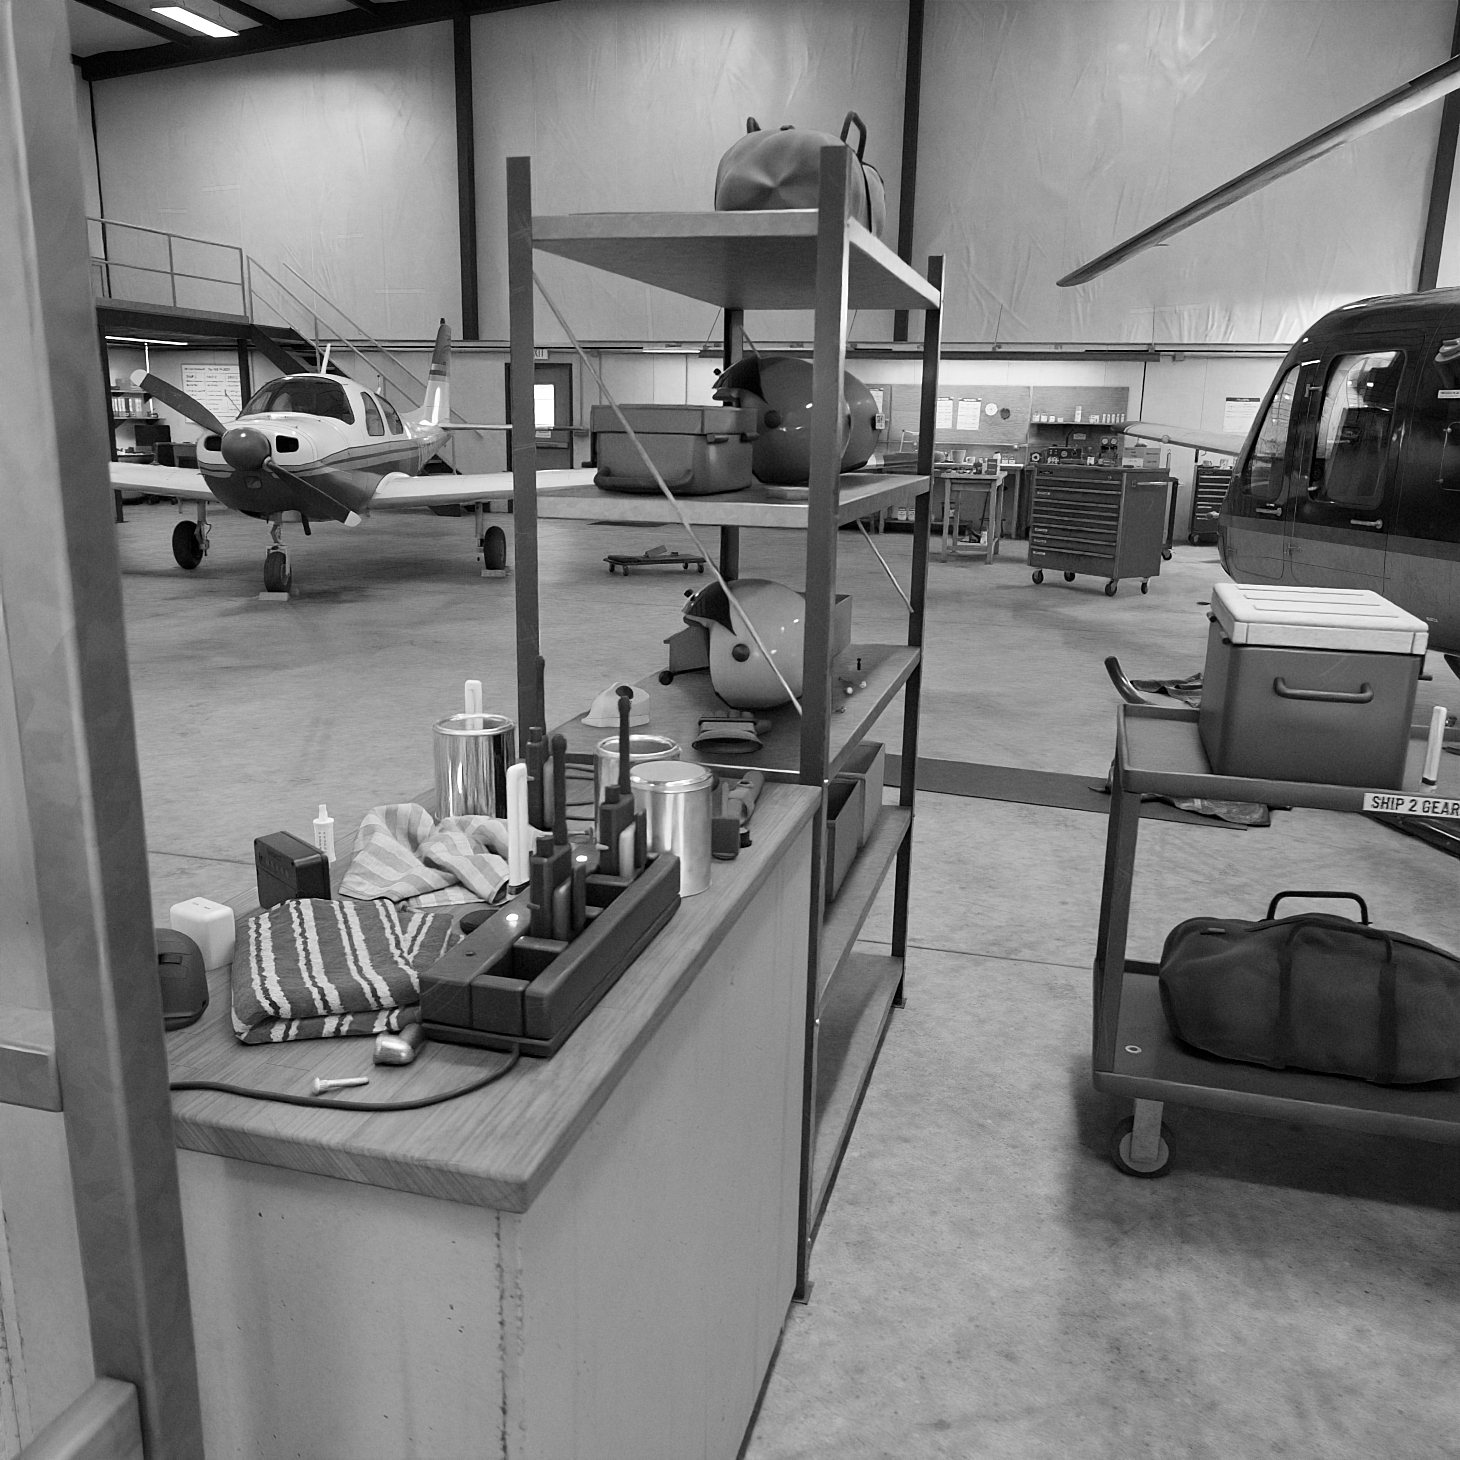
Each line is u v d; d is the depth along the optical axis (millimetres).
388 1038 1041
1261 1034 2472
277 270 19372
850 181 1751
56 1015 505
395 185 18567
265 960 1157
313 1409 1010
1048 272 16500
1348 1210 2427
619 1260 1150
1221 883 4154
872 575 12233
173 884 3964
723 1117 1488
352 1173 932
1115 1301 2162
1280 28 15210
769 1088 1728
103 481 471
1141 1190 2477
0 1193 815
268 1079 1020
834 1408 1916
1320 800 2210
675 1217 1321
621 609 9771
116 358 19373
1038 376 16558
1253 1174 2538
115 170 19707
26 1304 831
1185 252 16018
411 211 18603
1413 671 2184
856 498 2033
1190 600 10917
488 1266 931
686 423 1953
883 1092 2820
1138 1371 2003
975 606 10306
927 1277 2213
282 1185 966
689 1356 1426
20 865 747
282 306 19480
